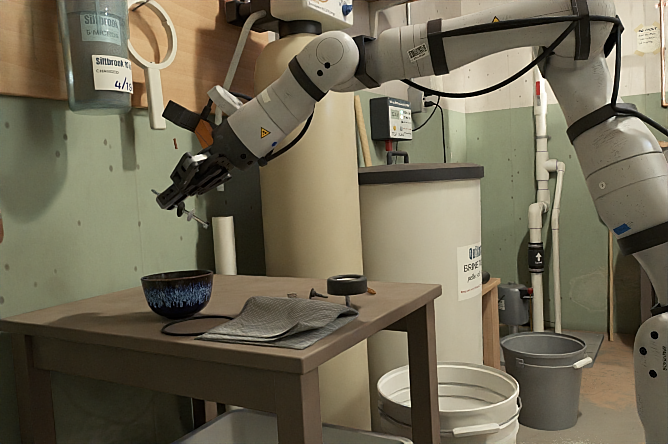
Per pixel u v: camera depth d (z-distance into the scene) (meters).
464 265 1.507
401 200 1.442
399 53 0.770
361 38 0.794
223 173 0.854
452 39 0.754
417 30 0.769
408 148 2.406
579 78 0.774
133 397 1.175
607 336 2.745
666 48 2.583
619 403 1.971
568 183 2.839
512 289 2.643
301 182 1.250
